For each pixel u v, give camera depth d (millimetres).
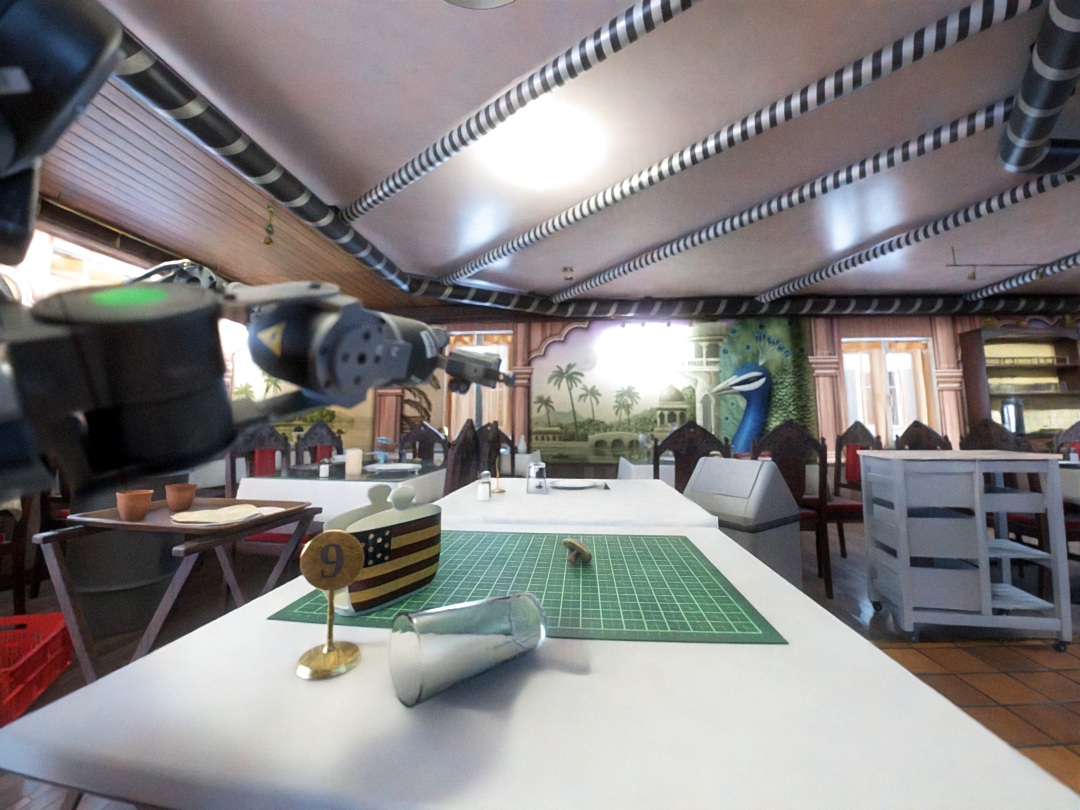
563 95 1622
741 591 572
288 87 1559
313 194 2310
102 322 147
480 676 374
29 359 134
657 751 283
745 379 4286
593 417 4371
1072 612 1930
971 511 2500
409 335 296
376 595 498
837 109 1665
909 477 1843
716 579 614
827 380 4215
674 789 250
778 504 1571
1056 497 1648
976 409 3934
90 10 180
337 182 2201
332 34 1343
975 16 1166
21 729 271
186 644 410
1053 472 1661
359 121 1753
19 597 1721
